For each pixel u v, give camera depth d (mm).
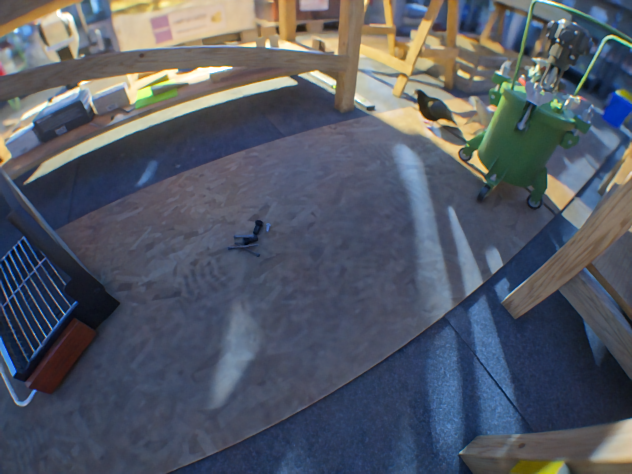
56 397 425
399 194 848
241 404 477
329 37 2243
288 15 1212
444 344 568
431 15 1033
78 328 465
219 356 534
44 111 681
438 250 717
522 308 567
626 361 342
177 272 654
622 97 1553
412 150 1008
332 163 934
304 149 983
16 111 1655
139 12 1448
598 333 398
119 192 853
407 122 1151
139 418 436
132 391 467
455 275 669
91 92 871
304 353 547
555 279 462
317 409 486
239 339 559
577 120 565
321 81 1436
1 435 331
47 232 360
